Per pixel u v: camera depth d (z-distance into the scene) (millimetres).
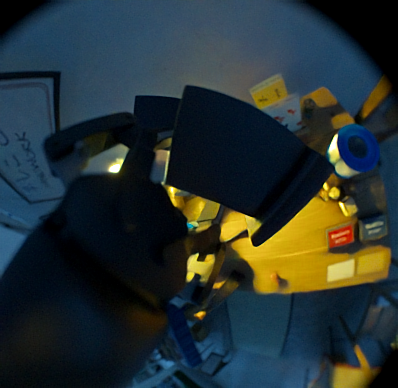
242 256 383
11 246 436
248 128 54
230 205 105
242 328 1020
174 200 542
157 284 52
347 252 89
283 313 648
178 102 109
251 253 355
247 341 920
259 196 88
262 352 688
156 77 161
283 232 264
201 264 93
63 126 188
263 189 82
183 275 64
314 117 99
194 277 79
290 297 630
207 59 109
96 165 469
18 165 134
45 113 88
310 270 185
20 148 102
